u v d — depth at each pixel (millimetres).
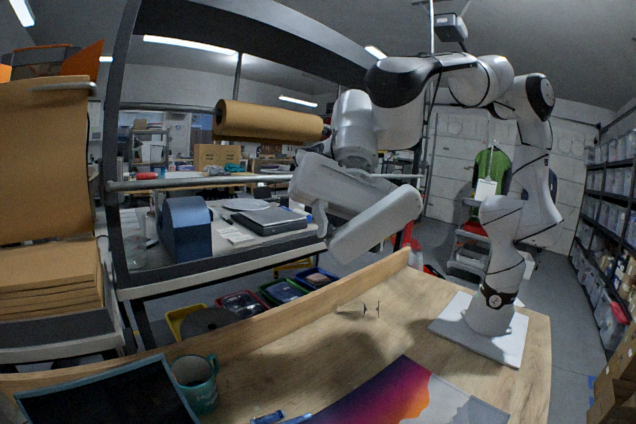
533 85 382
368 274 795
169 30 566
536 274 2589
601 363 792
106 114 383
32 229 298
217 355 433
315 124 995
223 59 4384
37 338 206
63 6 1165
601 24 790
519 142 506
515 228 507
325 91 7040
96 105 3592
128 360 298
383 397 393
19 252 265
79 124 329
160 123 2864
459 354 502
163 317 1521
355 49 875
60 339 247
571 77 2114
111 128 399
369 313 693
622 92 1465
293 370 462
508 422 267
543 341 477
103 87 3589
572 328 1358
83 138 343
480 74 384
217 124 782
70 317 268
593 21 848
